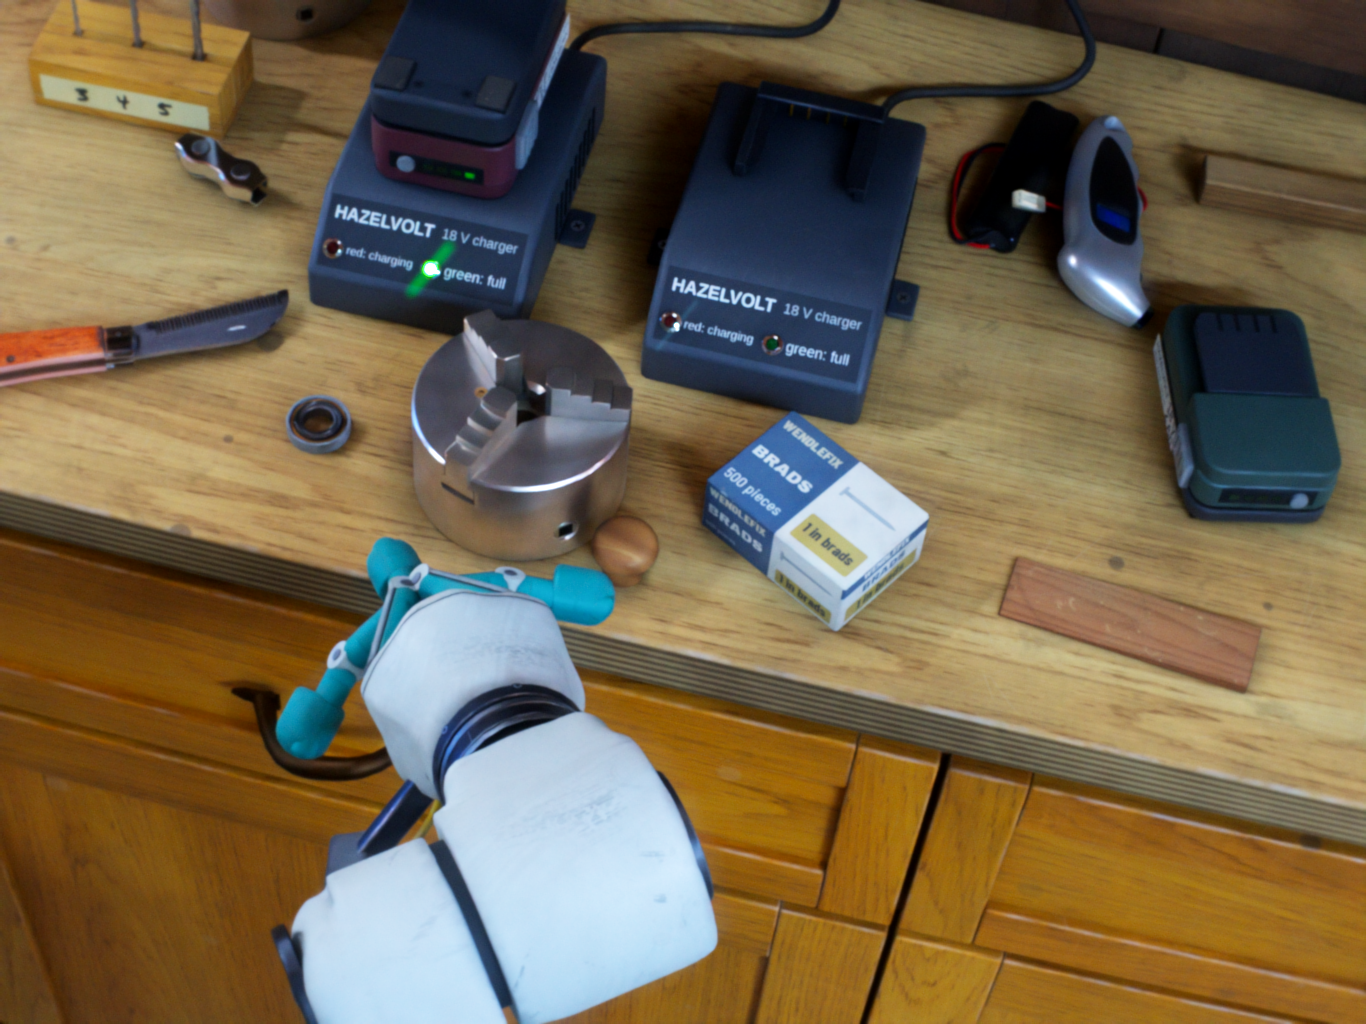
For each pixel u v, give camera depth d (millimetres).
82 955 1553
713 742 1149
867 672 1097
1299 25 1302
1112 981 1253
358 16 1329
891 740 1128
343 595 1123
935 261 1249
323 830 1313
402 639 884
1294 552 1155
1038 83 1336
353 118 1281
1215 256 1268
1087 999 1269
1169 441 1189
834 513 1104
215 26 1267
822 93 1229
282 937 767
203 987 1545
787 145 1218
